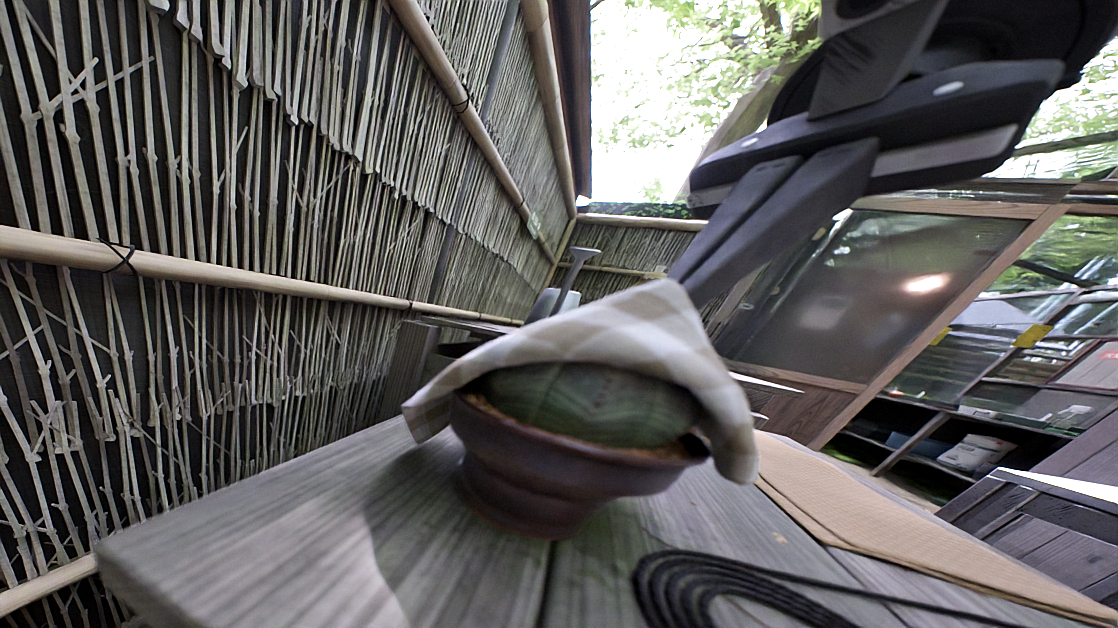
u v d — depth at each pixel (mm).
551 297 923
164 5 300
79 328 363
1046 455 2189
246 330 538
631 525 170
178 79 341
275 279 495
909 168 135
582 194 2070
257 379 601
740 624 119
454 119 740
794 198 137
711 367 97
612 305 117
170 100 343
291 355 645
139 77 318
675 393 106
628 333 99
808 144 149
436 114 666
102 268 329
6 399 334
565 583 123
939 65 134
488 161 910
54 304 339
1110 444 856
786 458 341
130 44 304
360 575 111
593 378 106
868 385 1773
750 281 1808
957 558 194
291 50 415
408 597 106
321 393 779
